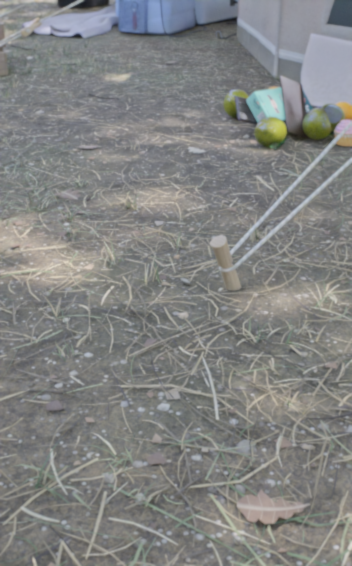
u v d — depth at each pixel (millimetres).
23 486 659
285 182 1470
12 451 711
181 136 1770
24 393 798
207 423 756
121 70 2562
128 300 1000
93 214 1293
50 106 2056
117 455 708
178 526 624
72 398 792
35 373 834
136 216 1281
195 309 980
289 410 779
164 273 1080
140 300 1000
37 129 1819
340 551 594
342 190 1388
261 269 1098
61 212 1299
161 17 3374
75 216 1273
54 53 2921
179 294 1015
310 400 796
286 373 843
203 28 3756
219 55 2934
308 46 2267
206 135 1785
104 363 857
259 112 1737
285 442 726
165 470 689
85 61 2757
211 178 1483
